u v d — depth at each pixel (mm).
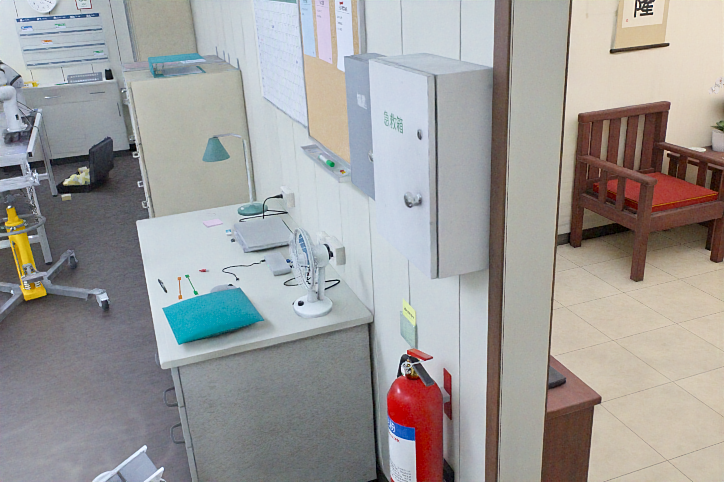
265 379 2245
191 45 5451
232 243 2953
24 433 2996
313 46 2346
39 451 2875
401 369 1724
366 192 1849
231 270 2686
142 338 3720
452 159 1323
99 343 3695
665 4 4202
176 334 2149
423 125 1301
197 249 2911
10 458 2844
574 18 4031
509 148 1295
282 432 2343
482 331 1535
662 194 4081
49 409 3152
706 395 2977
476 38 1329
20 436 2978
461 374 1689
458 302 1629
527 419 1564
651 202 3838
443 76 1256
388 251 2034
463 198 1363
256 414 2281
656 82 4399
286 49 2750
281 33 2780
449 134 1302
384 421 2395
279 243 2841
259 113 3536
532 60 1246
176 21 5353
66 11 7063
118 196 6164
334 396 2366
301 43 2476
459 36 1392
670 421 2827
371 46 1865
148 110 3697
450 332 1706
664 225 3947
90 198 6154
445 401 1771
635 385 3072
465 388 1681
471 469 1737
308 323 2252
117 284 4394
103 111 7264
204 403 2197
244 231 2969
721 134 4439
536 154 1321
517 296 1428
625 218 4017
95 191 6349
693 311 3661
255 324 2266
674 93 4480
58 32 7090
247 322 2184
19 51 7042
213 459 2283
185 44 5433
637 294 3874
